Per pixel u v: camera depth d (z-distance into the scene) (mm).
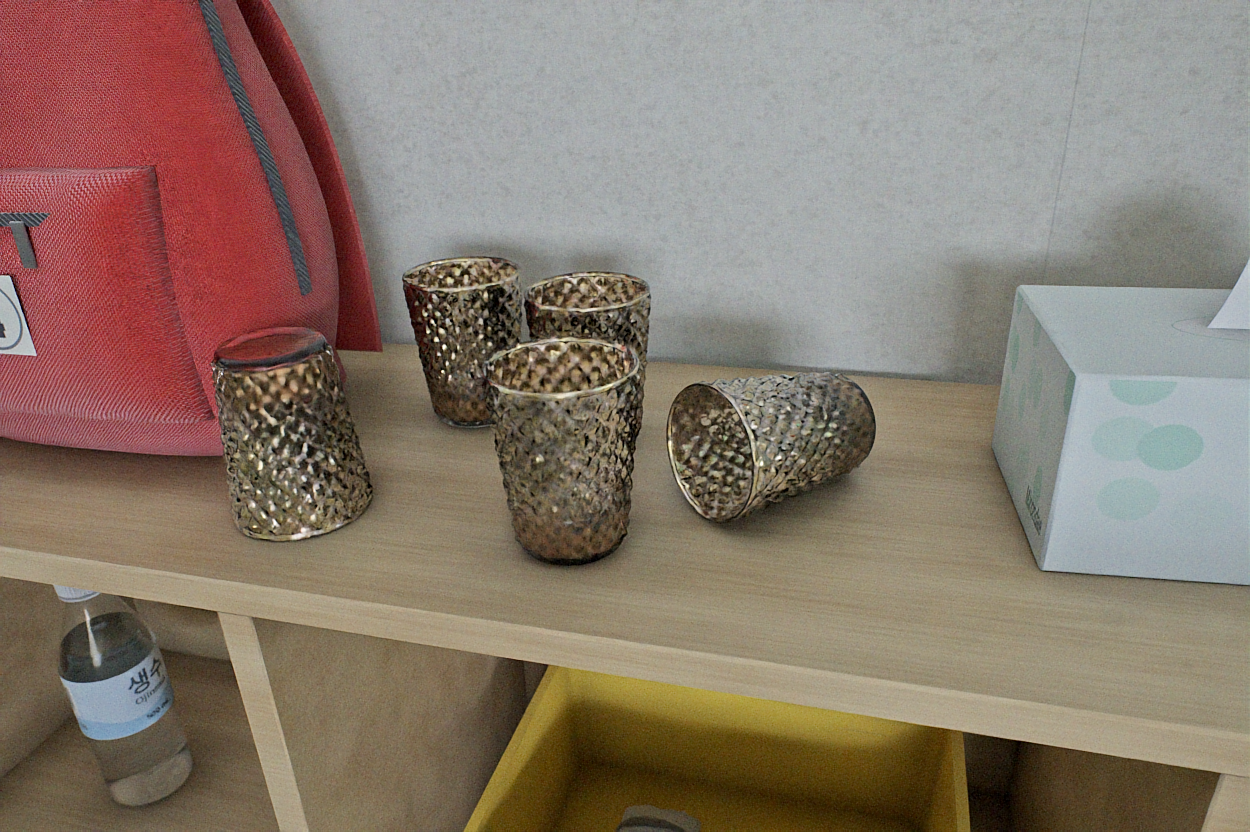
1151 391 338
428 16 564
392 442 509
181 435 480
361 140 611
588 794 688
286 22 590
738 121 542
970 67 497
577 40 546
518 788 595
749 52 524
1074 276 530
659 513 431
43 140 428
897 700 324
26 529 437
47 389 449
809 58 517
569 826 662
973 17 487
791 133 537
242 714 783
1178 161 491
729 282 586
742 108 538
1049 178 511
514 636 360
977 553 393
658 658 345
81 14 409
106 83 413
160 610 843
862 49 508
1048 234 523
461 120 587
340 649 474
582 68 553
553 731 655
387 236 638
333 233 558
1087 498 361
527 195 597
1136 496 357
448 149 598
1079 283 530
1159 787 362
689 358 617
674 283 596
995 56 492
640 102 552
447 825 627
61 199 408
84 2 407
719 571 387
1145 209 505
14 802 704
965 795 546
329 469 418
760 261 575
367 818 517
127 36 410
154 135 418
